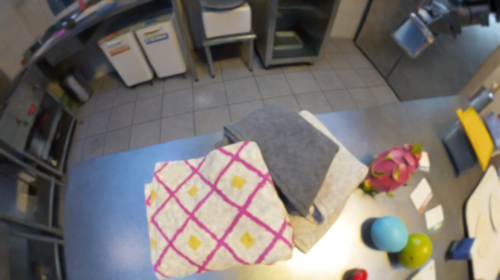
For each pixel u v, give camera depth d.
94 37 1.350
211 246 0.201
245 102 1.518
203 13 1.105
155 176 0.265
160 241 0.212
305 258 0.237
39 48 0.837
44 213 0.794
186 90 1.601
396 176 0.222
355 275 0.196
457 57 0.675
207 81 1.647
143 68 1.421
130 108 1.526
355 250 0.236
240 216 0.204
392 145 0.324
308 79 1.653
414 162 0.213
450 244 0.198
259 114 0.320
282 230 0.190
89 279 0.182
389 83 1.618
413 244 0.184
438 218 0.235
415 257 0.169
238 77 1.664
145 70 1.450
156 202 0.244
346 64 1.792
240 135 0.299
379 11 1.361
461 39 0.564
